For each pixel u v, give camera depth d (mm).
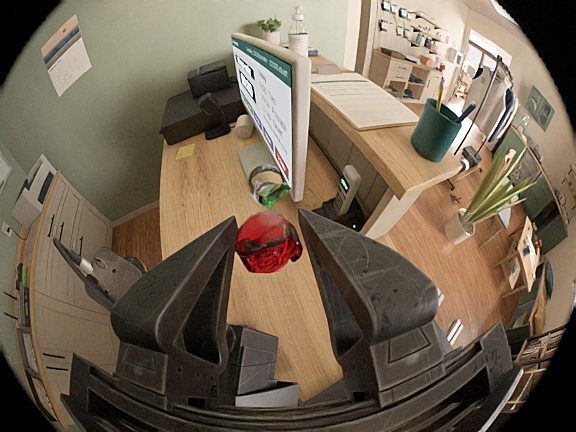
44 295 376
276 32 635
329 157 660
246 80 444
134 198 1343
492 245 1134
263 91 337
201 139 754
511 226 1184
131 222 1475
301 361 370
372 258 50
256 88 379
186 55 683
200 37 622
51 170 593
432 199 1441
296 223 543
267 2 535
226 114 741
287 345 392
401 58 1564
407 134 312
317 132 687
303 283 464
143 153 1074
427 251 1217
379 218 355
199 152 712
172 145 758
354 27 737
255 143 693
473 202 916
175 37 559
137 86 689
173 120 678
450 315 939
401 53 1588
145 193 1363
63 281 595
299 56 179
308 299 444
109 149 894
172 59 665
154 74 687
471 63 3148
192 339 66
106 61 440
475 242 1187
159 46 560
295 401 104
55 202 655
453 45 1353
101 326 793
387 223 417
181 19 478
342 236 66
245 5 526
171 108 746
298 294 451
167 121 682
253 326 417
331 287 75
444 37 1258
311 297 446
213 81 725
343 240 63
